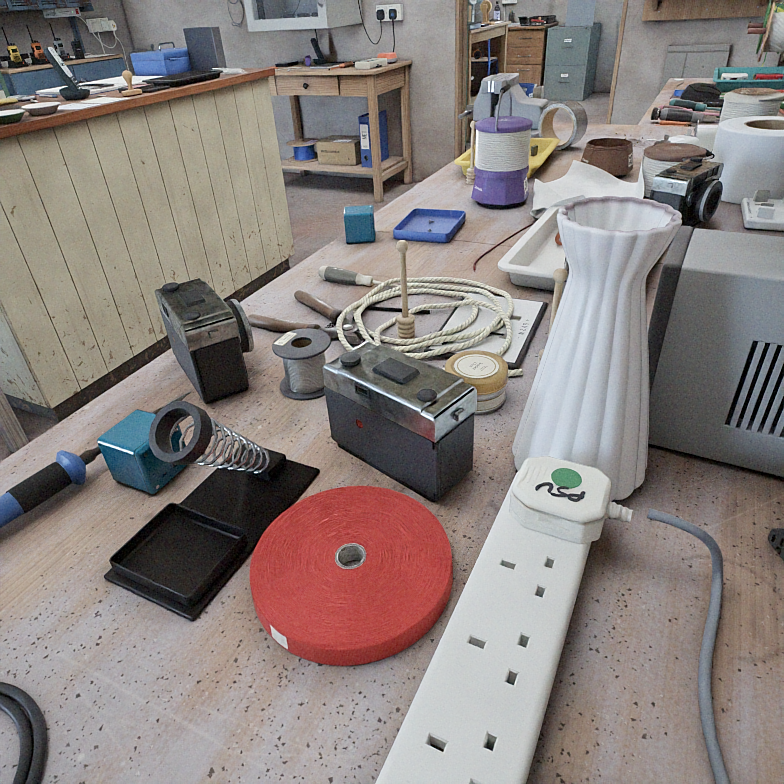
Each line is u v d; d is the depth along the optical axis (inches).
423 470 16.67
